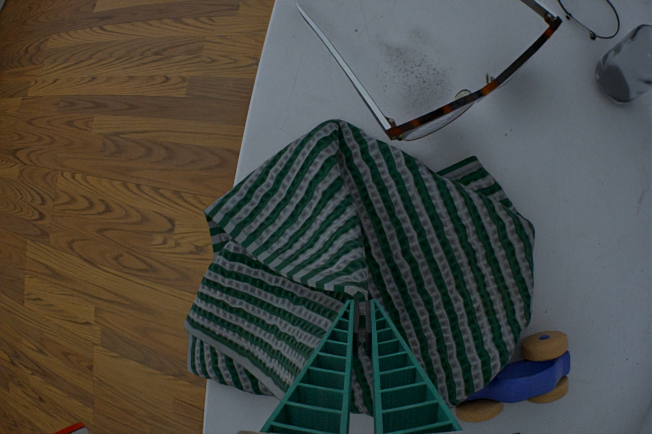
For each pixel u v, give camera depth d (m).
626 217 0.232
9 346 0.944
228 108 0.826
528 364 0.223
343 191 0.238
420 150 0.259
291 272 0.208
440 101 0.258
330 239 0.222
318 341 0.192
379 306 0.165
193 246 0.830
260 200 0.254
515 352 0.244
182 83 0.848
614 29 0.234
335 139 0.250
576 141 0.241
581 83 0.240
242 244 0.241
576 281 0.238
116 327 0.862
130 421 0.854
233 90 0.826
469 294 0.233
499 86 0.221
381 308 0.163
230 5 0.837
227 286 0.263
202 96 0.838
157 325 0.842
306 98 0.273
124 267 0.860
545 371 0.203
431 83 0.259
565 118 0.242
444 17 0.258
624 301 0.230
